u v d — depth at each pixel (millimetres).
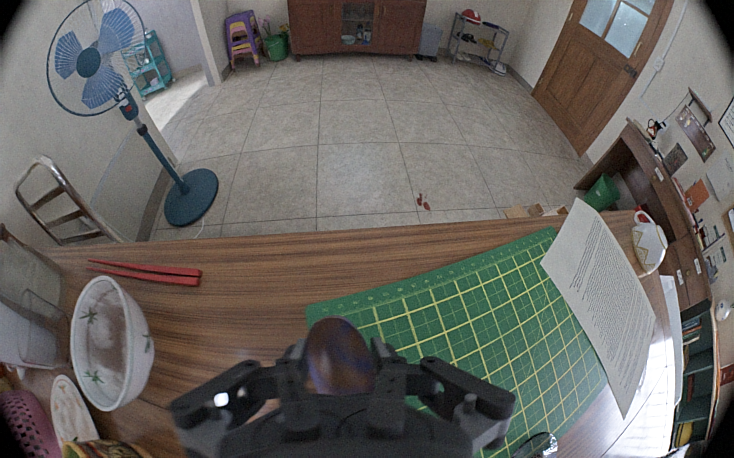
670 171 481
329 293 184
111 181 661
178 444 99
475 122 1575
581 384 134
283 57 1966
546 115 1886
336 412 68
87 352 87
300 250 200
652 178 596
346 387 143
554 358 152
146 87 1764
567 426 113
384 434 50
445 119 1547
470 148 1407
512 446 115
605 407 113
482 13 1754
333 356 148
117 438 74
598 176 1196
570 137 1657
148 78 1777
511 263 201
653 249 181
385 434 50
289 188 1158
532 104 1955
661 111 549
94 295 110
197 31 1224
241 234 1016
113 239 335
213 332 158
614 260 210
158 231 984
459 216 1134
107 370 97
